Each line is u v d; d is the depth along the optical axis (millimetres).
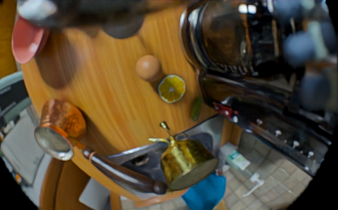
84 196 513
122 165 321
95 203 476
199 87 231
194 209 188
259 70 100
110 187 257
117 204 314
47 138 109
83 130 163
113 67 183
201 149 127
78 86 168
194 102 247
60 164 617
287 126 57
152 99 221
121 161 234
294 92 51
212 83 181
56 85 150
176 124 258
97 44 164
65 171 617
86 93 176
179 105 246
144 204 326
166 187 92
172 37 203
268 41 71
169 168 114
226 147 363
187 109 256
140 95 211
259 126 102
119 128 213
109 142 213
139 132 231
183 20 176
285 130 59
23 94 244
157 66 154
